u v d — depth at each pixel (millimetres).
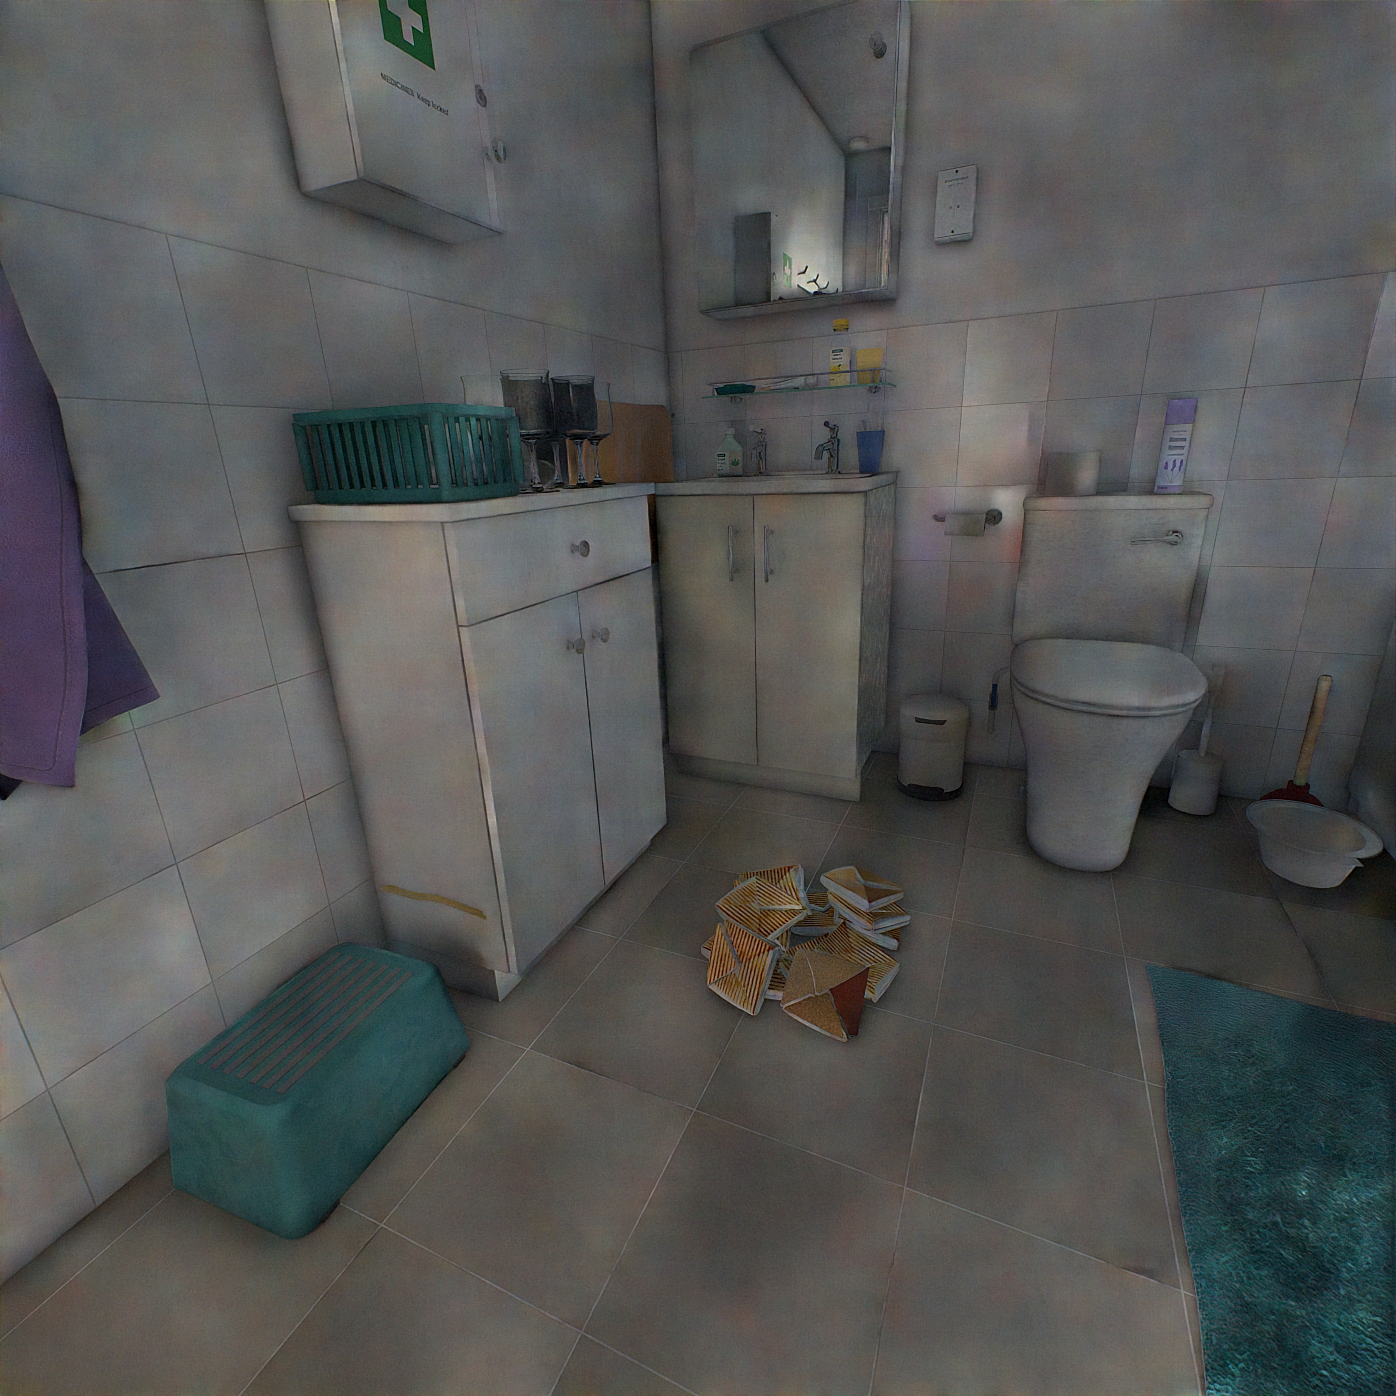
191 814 1011
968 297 1793
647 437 1880
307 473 1084
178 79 919
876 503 1761
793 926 1412
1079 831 1555
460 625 1051
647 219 1972
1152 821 1783
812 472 2073
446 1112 1066
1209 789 1780
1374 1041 1120
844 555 1695
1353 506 1615
